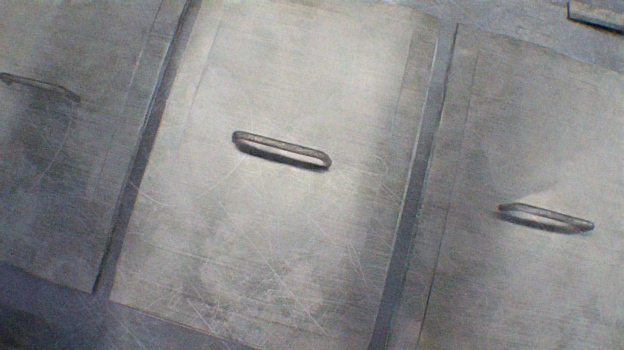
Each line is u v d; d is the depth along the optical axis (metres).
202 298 0.424
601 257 0.428
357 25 0.472
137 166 0.454
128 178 0.450
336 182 0.443
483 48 0.469
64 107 0.457
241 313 0.421
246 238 0.433
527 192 0.440
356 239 0.433
